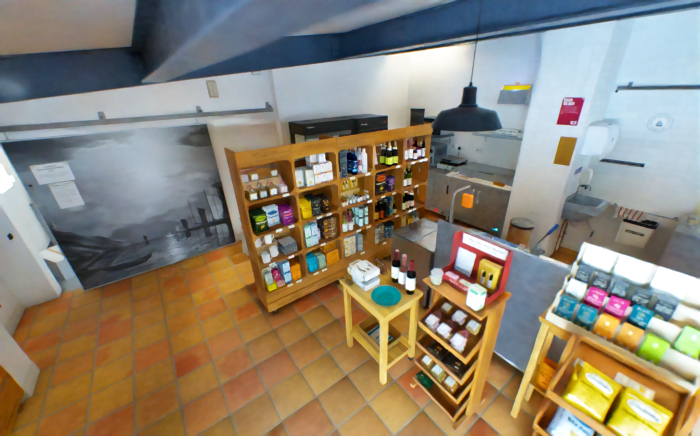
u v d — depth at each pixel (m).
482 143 4.803
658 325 1.375
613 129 3.185
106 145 3.287
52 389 2.432
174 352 2.739
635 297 1.426
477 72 4.532
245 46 0.591
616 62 3.091
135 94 3.353
